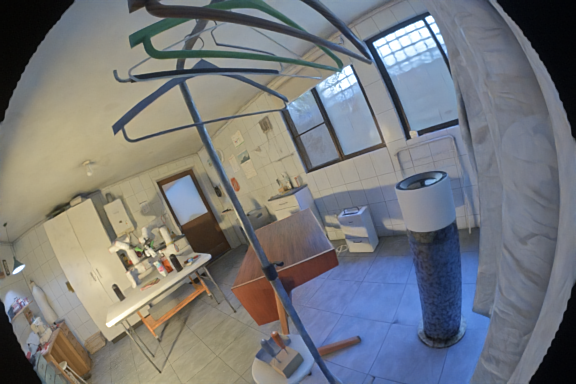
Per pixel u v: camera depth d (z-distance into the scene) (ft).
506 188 0.267
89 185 8.020
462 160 4.979
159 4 0.259
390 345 3.580
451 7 0.189
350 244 7.699
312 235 4.695
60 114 2.867
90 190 8.699
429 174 2.743
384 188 7.053
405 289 4.831
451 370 2.359
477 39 0.184
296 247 4.436
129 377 4.961
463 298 3.564
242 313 6.972
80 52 1.896
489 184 0.779
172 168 12.836
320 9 0.797
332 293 6.084
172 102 5.901
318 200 9.223
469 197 5.221
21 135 2.011
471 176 4.959
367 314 4.692
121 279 8.454
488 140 0.699
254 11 3.443
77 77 2.394
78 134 4.120
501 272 0.330
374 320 4.418
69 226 7.009
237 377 4.273
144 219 11.255
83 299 6.906
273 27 0.503
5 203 2.741
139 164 9.896
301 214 6.837
